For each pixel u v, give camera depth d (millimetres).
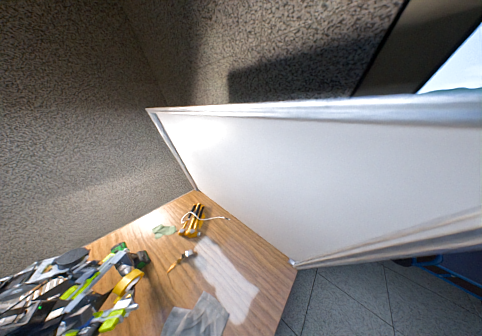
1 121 709
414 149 137
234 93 659
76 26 739
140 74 1035
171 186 1834
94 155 1063
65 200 1063
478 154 113
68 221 1145
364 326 808
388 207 190
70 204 1099
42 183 926
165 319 479
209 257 674
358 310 872
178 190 1976
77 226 1214
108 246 741
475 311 855
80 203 1147
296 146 230
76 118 900
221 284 570
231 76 609
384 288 972
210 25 526
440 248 156
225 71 614
